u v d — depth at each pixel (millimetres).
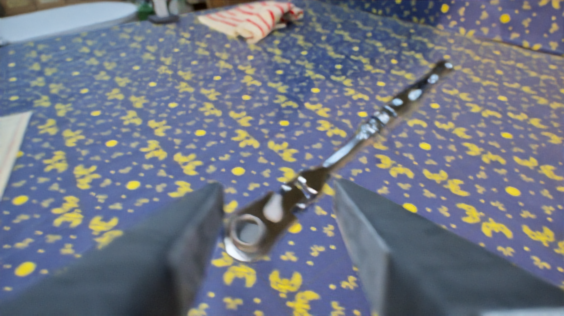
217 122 361
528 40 539
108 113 385
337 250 217
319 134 335
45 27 1200
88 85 455
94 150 321
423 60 503
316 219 240
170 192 268
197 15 789
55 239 230
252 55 539
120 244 85
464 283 64
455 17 614
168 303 78
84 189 274
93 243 226
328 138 329
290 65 498
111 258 77
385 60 506
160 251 82
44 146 330
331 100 398
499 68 470
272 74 470
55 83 465
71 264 75
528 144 312
